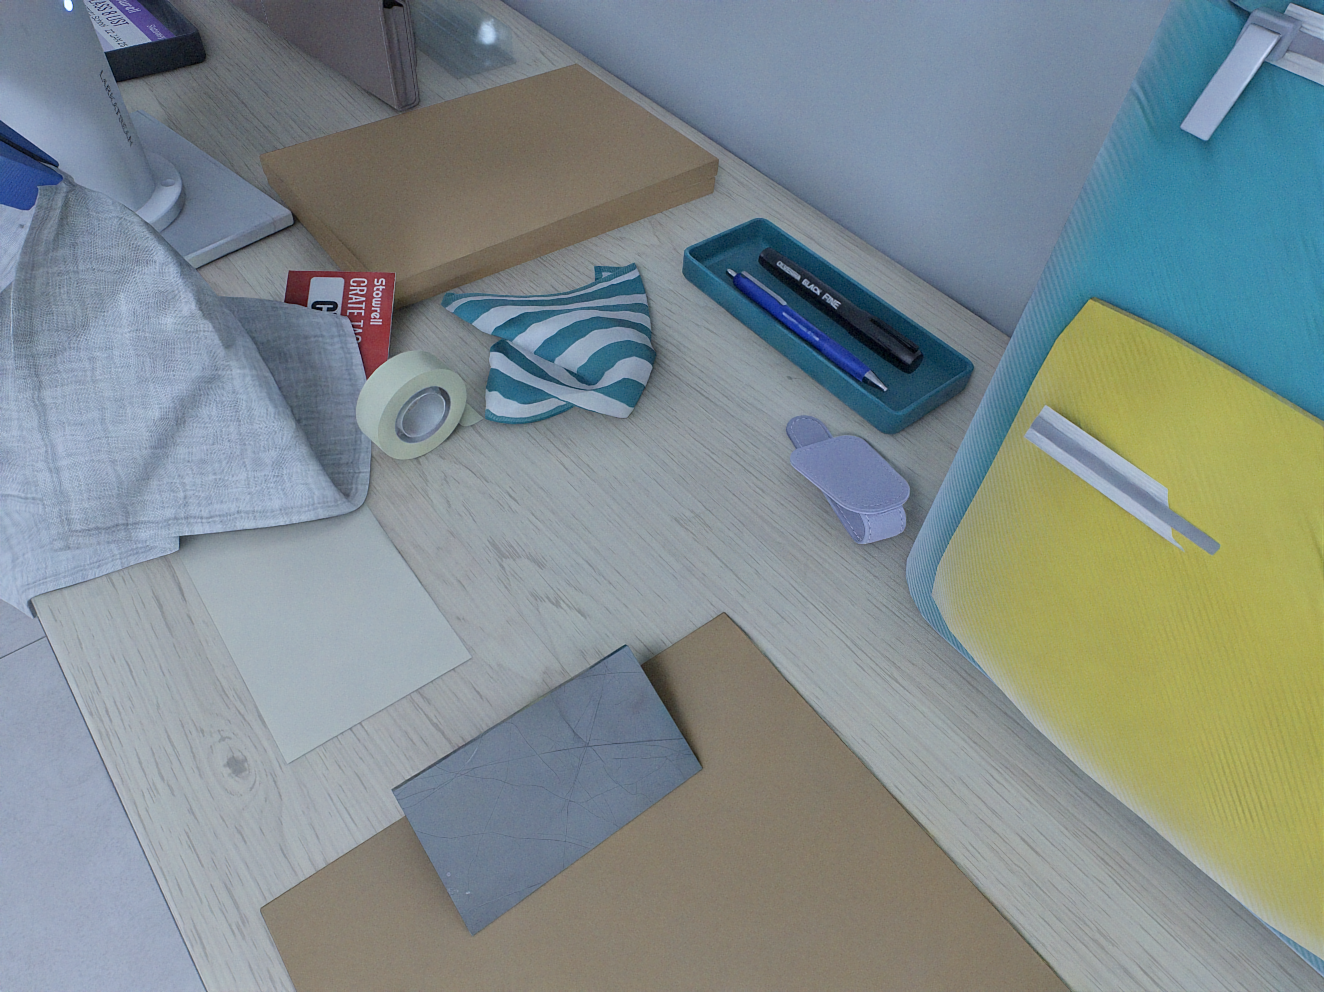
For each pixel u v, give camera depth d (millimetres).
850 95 602
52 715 1302
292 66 752
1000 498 331
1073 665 314
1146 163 258
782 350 551
